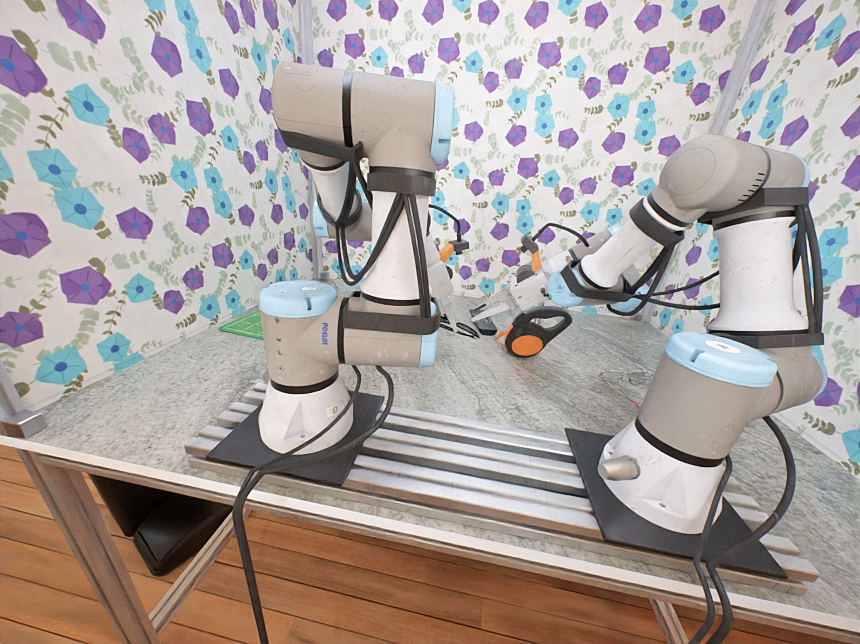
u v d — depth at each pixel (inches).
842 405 21.97
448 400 24.44
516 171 42.68
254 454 15.82
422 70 40.11
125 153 22.52
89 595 37.09
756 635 39.33
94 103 20.37
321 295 14.63
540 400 25.55
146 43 22.85
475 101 40.46
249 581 14.97
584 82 38.04
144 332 25.68
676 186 14.03
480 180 43.77
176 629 35.04
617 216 42.81
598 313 48.06
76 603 36.32
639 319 46.36
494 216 45.23
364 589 40.10
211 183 29.97
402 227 13.42
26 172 17.80
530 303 25.12
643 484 14.41
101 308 22.41
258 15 32.72
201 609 36.83
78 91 19.51
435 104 11.70
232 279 34.35
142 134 23.44
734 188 13.08
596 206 42.75
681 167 13.75
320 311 14.51
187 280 28.90
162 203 25.64
